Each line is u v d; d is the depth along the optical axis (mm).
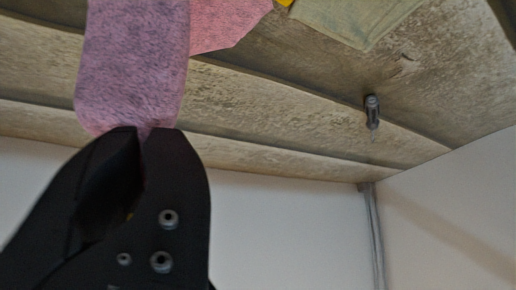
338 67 354
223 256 641
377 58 334
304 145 611
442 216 712
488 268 552
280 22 276
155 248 66
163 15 142
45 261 53
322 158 702
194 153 110
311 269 752
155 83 142
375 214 944
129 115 126
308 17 252
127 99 128
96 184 87
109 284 54
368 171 855
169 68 149
